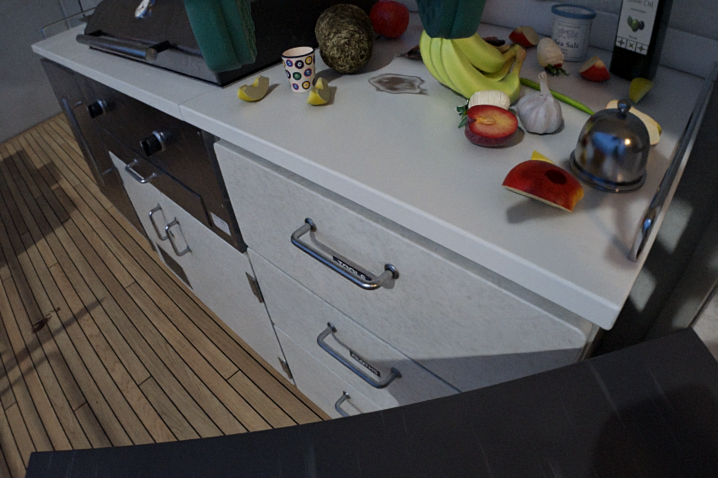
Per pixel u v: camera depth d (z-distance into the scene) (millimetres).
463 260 435
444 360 547
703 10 572
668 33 623
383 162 473
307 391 1125
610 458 246
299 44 769
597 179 407
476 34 506
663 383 278
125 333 1499
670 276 884
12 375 1372
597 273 329
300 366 1030
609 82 608
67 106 1193
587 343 387
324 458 269
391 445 273
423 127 526
